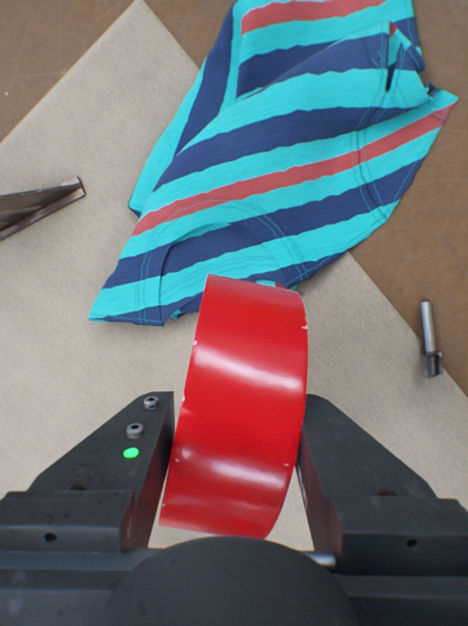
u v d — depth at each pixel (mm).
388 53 299
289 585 72
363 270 352
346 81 313
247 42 315
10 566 91
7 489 438
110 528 93
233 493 153
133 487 116
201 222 348
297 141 322
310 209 342
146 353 395
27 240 411
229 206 339
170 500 155
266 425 150
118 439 140
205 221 348
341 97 319
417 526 95
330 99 319
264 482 152
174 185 341
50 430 422
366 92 310
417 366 349
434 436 351
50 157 399
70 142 394
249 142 320
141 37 373
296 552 80
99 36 382
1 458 436
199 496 154
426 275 343
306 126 321
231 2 357
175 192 342
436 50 329
